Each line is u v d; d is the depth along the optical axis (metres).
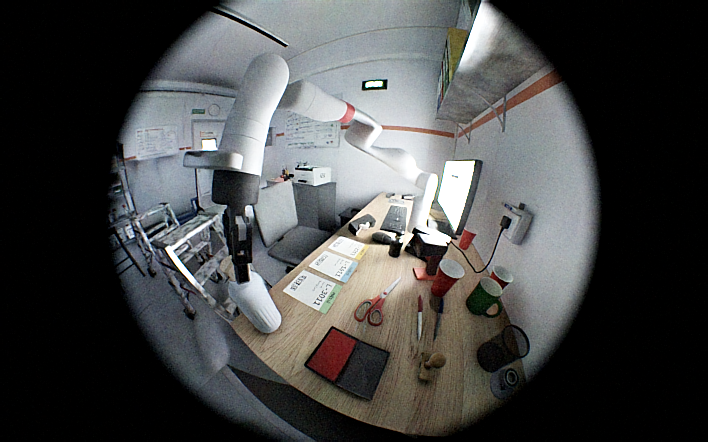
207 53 0.711
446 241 0.466
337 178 1.936
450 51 0.332
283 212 1.040
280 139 2.146
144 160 0.833
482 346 0.164
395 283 0.399
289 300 0.318
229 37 0.648
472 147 0.794
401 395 0.121
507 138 0.380
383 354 0.205
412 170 0.522
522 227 0.265
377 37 1.020
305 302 0.320
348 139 0.390
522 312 0.175
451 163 0.731
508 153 0.384
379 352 0.210
